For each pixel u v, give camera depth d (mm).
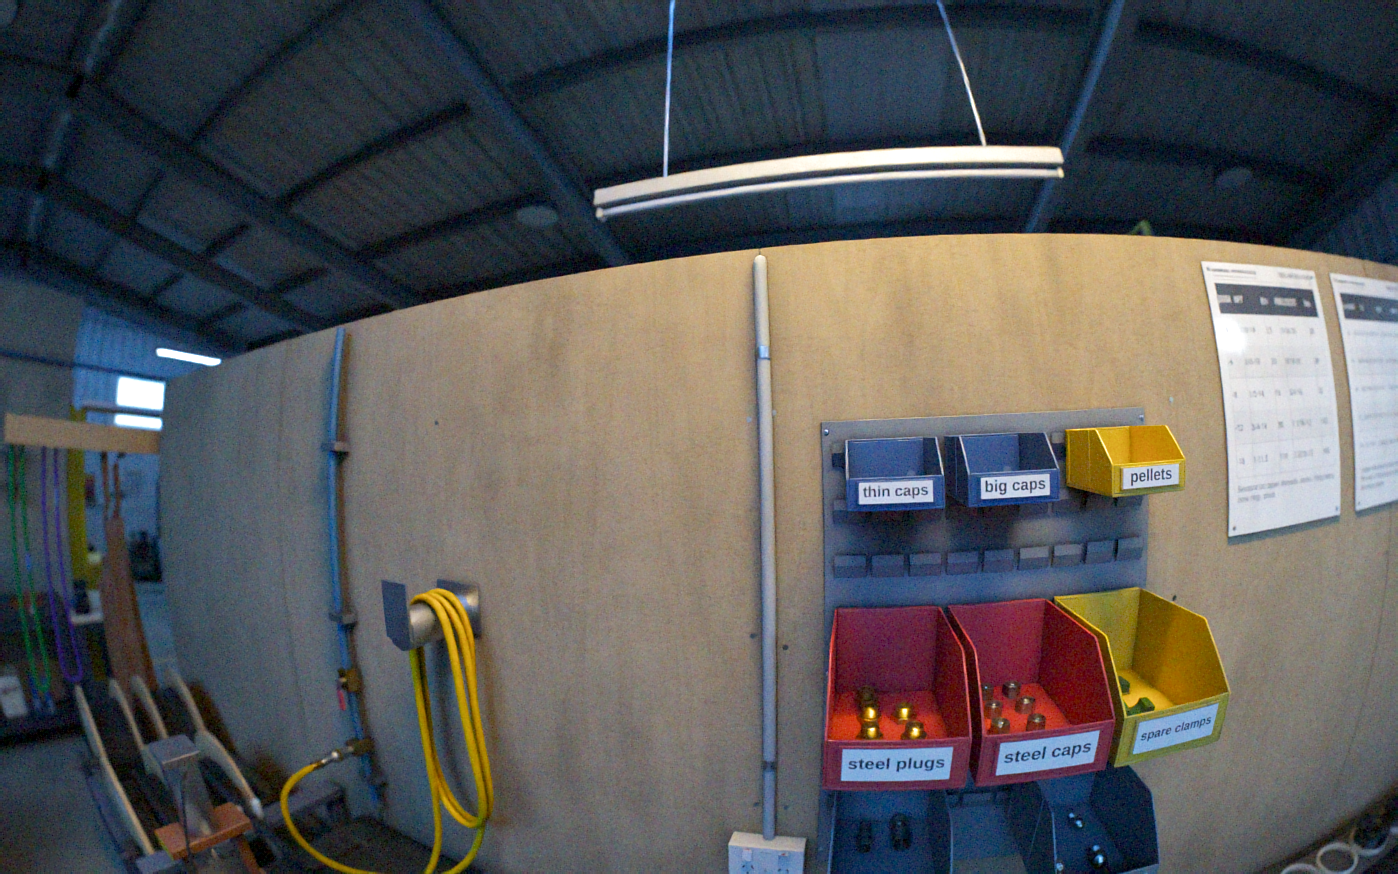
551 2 2114
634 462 749
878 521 655
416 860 730
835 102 2899
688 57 2564
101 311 3689
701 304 746
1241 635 493
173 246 3259
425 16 1835
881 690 619
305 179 3188
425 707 757
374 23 2006
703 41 2334
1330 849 268
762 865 607
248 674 1003
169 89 1787
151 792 501
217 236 3604
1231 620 503
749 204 4036
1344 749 361
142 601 3418
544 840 731
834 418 686
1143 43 1787
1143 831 358
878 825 583
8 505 977
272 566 973
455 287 5224
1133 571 558
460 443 832
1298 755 407
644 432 749
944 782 387
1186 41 1664
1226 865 409
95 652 1449
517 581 781
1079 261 617
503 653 778
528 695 760
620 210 1302
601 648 736
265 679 974
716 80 2767
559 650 753
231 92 2075
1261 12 1283
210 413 1128
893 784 399
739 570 697
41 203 1900
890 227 4137
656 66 2625
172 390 1258
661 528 730
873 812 598
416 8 1762
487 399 825
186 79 1777
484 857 760
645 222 4292
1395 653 348
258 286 4432
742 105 2971
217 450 1096
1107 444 576
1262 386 518
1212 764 471
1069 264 621
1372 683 363
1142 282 589
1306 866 278
